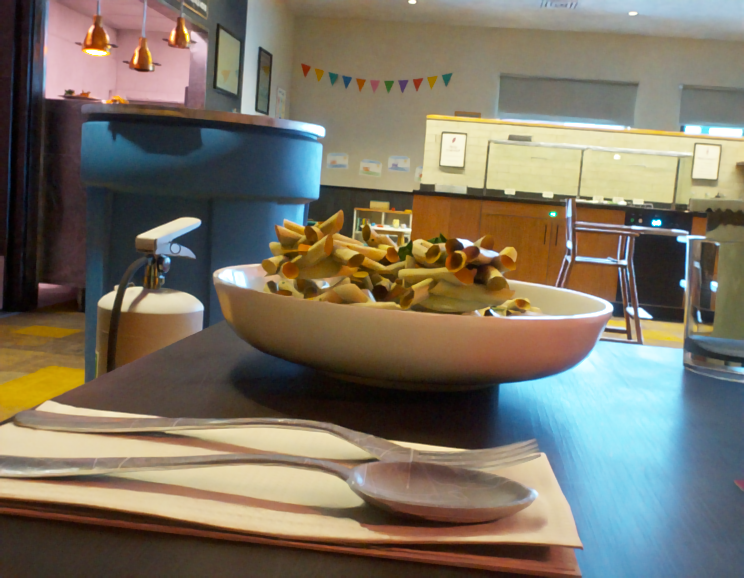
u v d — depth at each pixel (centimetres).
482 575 23.2
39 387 326.5
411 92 1074.4
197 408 37.8
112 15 1019.9
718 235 137.3
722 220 136.1
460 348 39.2
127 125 190.2
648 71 1036.3
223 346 52.5
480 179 787.6
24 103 475.7
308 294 49.3
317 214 1104.4
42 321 466.1
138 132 189.3
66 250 502.7
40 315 484.4
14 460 27.3
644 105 1040.7
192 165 188.9
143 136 189.0
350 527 24.6
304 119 1094.7
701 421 43.0
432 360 39.3
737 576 24.5
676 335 613.7
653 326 653.4
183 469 28.5
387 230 921.0
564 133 774.2
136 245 160.8
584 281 708.6
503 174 784.6
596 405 44.7
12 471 26.5
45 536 23.5
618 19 957.8
